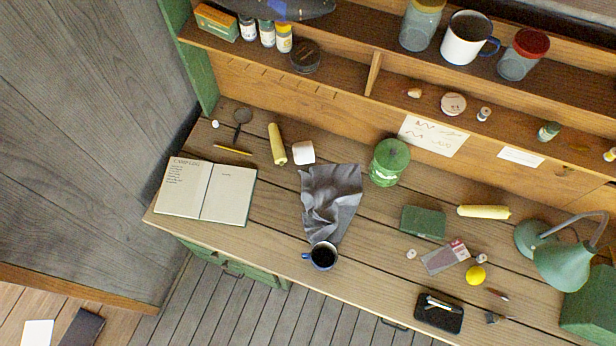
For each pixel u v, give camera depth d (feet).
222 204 4.833
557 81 2.972
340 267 4.592
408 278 4.547
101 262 4.621
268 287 6.991
